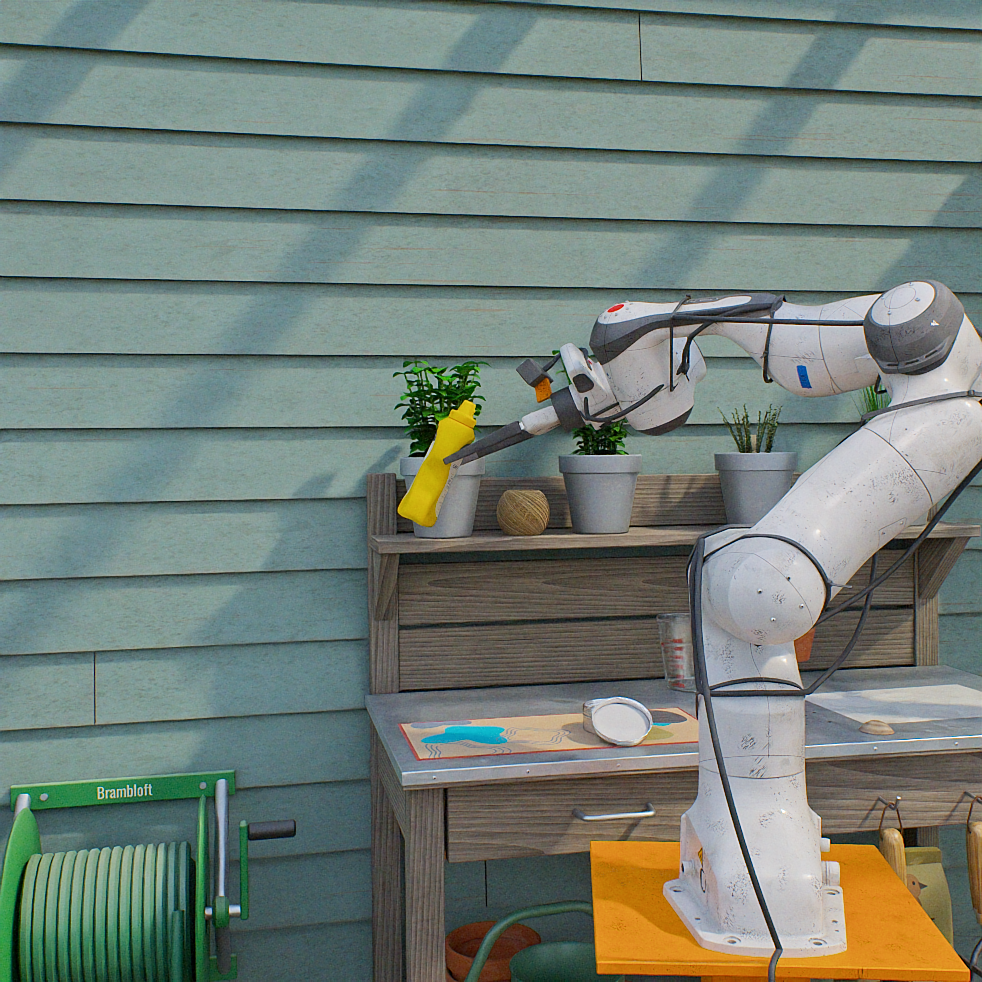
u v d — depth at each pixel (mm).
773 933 1115
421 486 1717
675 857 1406
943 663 2237
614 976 1749
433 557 2032
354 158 1990
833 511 1217
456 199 2021
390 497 1961
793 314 1461
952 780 1683
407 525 1991
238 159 1951
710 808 1247
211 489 1953
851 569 1227
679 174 2106
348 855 2028
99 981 1666
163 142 1929
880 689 1965
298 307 1979
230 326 1954
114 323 1917
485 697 1930
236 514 1970
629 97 2084
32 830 1804
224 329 1952
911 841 2195
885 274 2188
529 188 2049
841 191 2168
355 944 2033
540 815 1560
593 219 2081
